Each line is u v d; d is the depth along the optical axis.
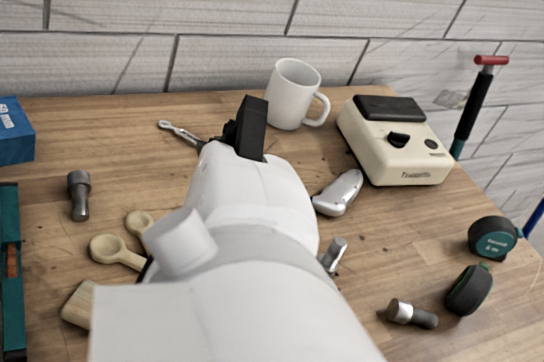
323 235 0.842
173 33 0.919
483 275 0.782
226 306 0.148
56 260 0.676
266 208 0.217
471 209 1.000
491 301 0.852
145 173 0.821
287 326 0.136
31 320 0.615
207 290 0.161
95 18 0.832
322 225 0.857
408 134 0.953
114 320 0.144
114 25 0.854
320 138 1.012
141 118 0.903
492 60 1.261
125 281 0.685
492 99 1.501
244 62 1.022
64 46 0.842
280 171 0.261
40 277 0.654
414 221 0.929
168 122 0.904
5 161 0.746
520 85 1.513
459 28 1.224
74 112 0.865
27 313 0.619
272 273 0.167
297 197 0.234
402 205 0.949
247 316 0.141
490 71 1.276
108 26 0.851
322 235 0.842
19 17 0.781
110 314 0.147
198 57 0.968
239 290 0.156
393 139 0.951
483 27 1.259
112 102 0.909
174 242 0.175
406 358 0.731
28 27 0.797
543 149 1.882
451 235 0.933
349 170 0.942
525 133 1.734
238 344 0.130
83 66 0.881
